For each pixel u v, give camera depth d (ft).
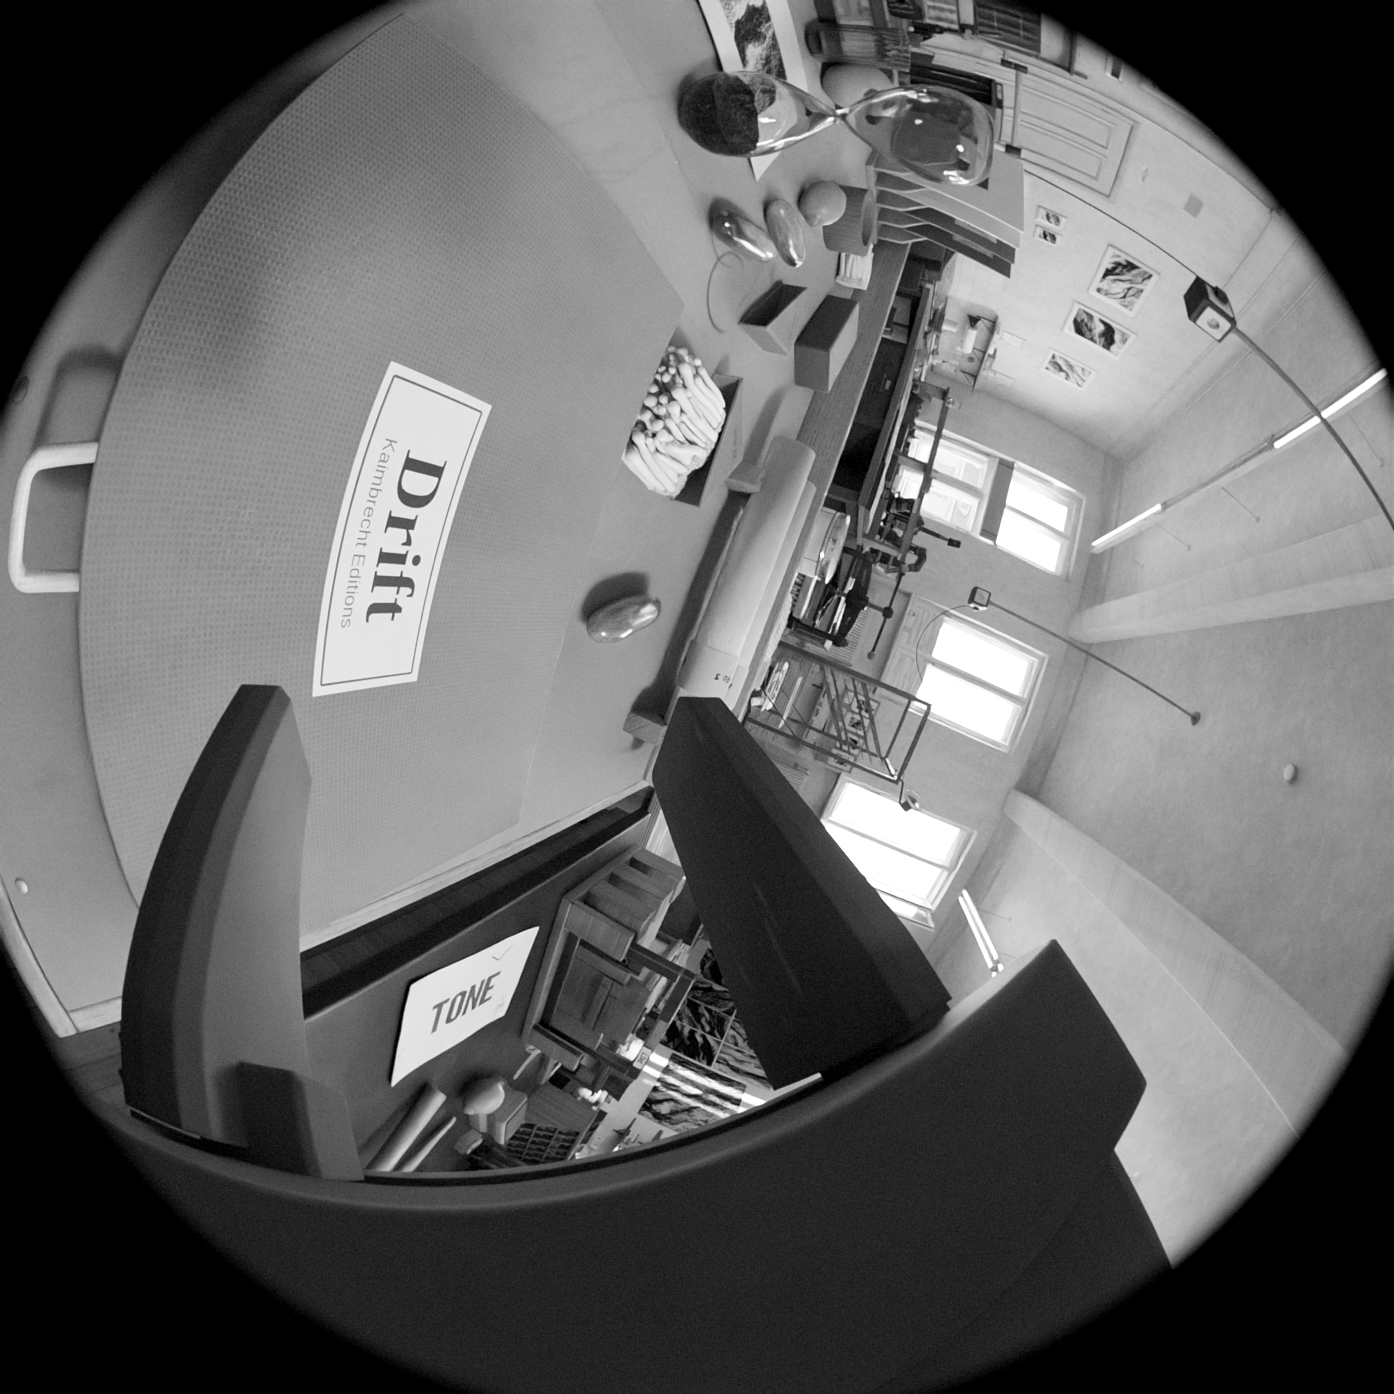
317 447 0.311
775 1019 0.177
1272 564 4.270
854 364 2.105
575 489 0.723
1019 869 14.318
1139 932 5.908
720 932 0.221
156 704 0.223
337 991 0.691
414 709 0.582
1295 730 3.671
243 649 0.312
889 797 18.315
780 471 1.559
